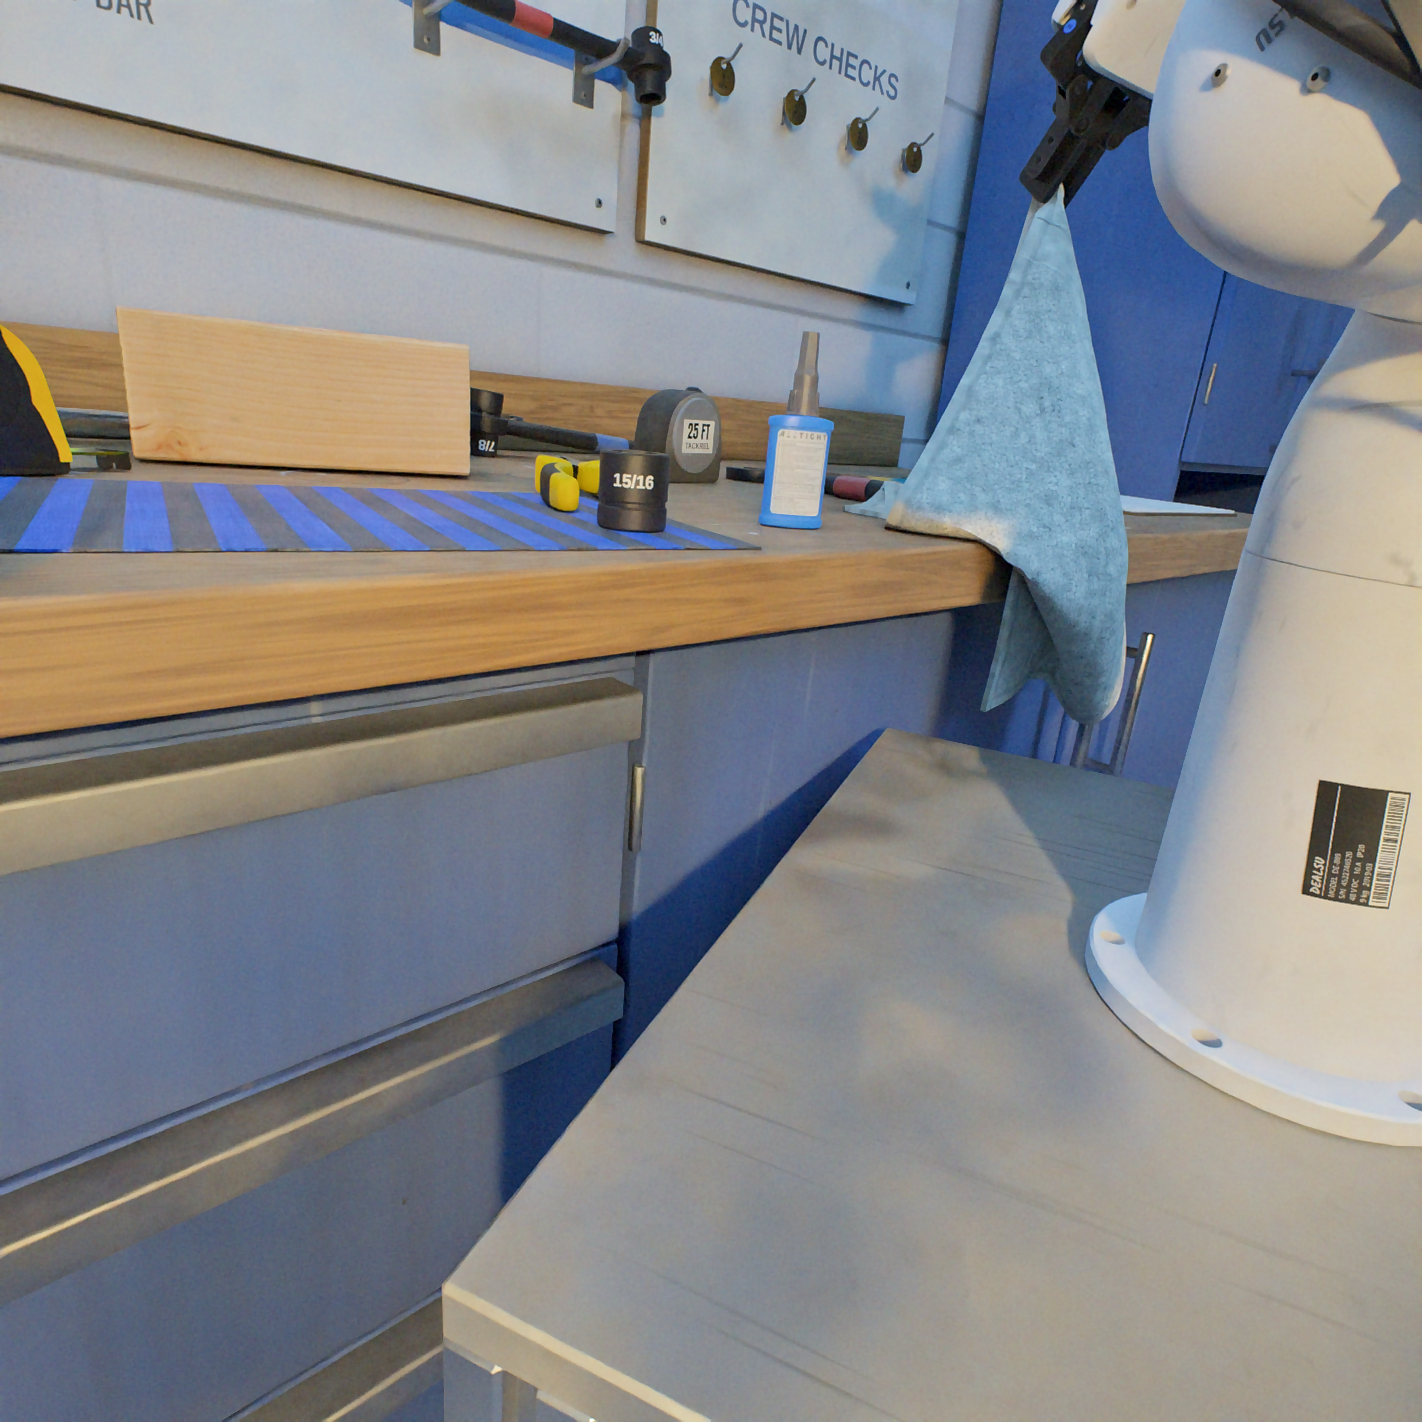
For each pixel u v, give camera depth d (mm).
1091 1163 237
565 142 923
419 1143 438
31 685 244
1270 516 262
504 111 874
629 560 376
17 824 264
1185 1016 286
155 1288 367
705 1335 184
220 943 342
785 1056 266
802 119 1085
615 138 958
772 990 296
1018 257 564
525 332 977
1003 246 1341
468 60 839
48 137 678
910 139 1247
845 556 460
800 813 568
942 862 395
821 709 550
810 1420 170
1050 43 506
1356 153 171
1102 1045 284
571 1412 184
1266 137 182
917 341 1415
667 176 1013
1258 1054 271
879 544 498
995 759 526
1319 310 1334
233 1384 407
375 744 332
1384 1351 194
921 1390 178
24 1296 332
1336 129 172
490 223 917
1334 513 240
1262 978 269
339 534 366
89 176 700
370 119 799
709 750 493
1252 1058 269
